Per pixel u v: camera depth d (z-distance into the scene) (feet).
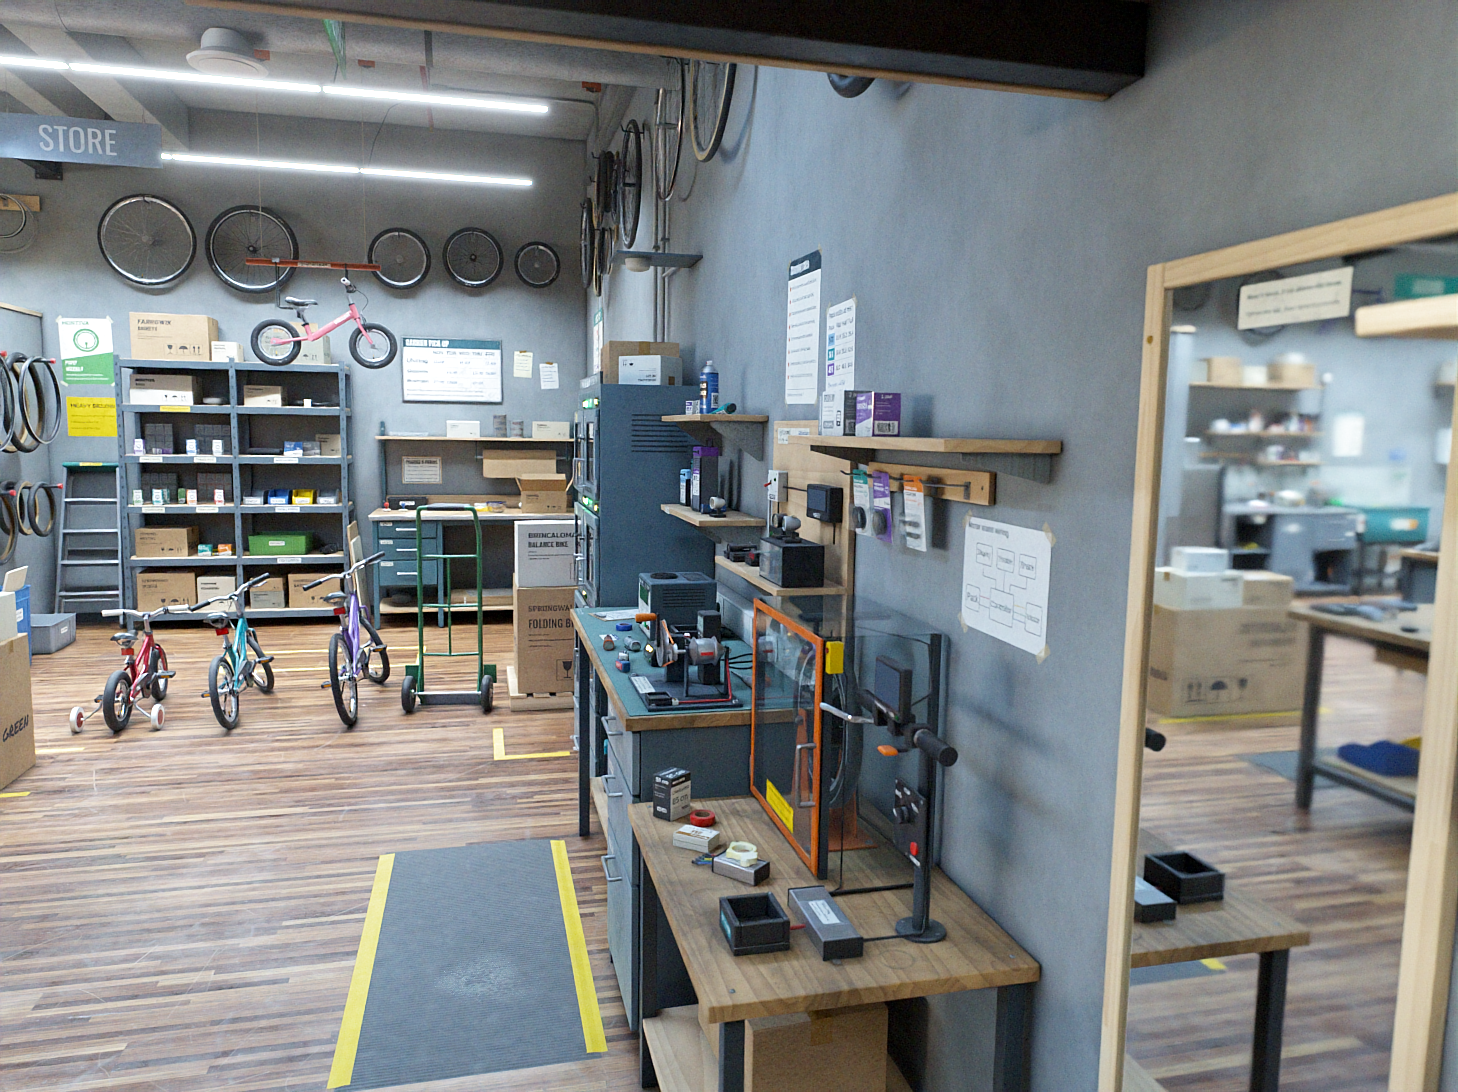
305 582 26.032
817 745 6.436
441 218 27.047
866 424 6.834
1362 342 3.439
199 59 13.320
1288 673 3.772
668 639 8.699
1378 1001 3.409
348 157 26.330
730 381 12.266
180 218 25.550
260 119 25.736
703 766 8.139
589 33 4.203
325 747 16.269
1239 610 4.012
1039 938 5.585
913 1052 7.251
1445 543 3.117
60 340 25.208
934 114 6.736
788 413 9.988
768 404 10.672
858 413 7.023
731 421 10.762
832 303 8.713
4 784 14.270
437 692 18.419
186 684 20.048
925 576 6.959
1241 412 3.988
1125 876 4.700
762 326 10.860
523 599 18.383
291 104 24.972
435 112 25.433
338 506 25.814
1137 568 4.580
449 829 13.036
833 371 8.698
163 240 25.513
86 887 11.260
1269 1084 3.888
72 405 25.430
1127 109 4.745
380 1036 8.581
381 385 27.154
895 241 7.388
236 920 10.565
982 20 4.402
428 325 27.272
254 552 25.631
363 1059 8.267
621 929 8.732
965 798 6.422
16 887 11.234
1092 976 5.102
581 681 12.653
